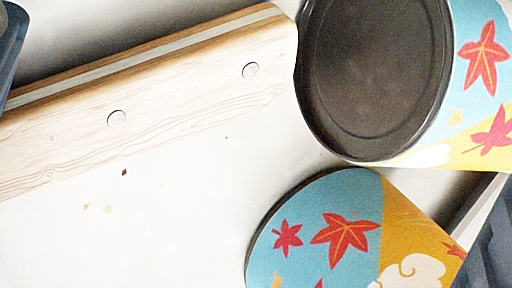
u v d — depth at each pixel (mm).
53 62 434
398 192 543
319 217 521
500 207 135
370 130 458
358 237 511
